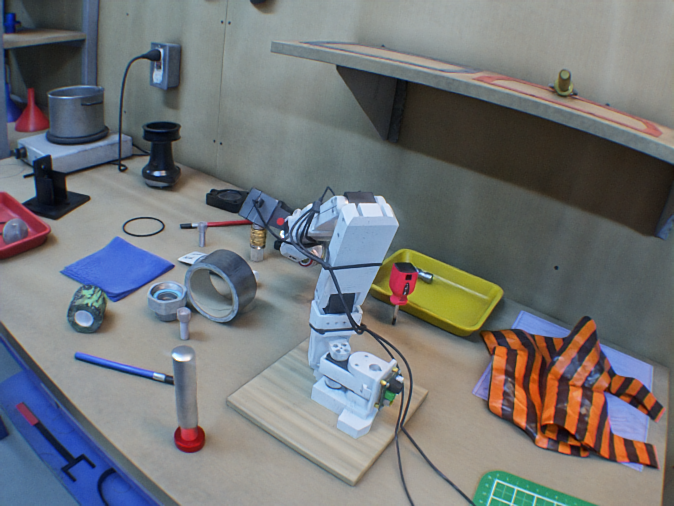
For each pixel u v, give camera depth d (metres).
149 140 1.042
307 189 1.061
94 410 0.520
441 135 0.849
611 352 0.749
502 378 0.626
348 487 0.485
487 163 0.818
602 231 0.737
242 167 1.150
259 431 0.538
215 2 1.033
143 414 0.531
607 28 0.626
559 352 0.677
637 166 0.671
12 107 1.430
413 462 0.524
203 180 1.182
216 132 1.163
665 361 0.728
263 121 1.068
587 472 0.519
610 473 0.517
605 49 0.640
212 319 0.705
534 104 0.518
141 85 1.274
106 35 1.302
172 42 1.152
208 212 1.026
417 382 0.646
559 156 0.742
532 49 0.707
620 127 0.470
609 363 0.698
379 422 0.558
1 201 0.927
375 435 0.539
